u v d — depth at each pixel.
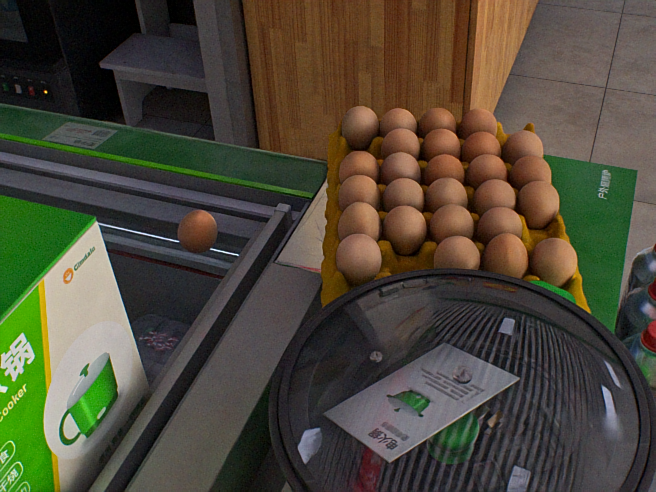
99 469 0.677
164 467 0.653
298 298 0.794
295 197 0.921
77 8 2.364
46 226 0.596
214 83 2.166
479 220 0.813
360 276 0.753
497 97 2.417
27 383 0.565
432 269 0.724
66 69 2.375
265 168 0.978
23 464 0.578
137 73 2.448
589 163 0.955
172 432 0.679
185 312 1.073
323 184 0.931
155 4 2.591
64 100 2.401
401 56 1.963
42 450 0.597
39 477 0.600
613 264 0.821
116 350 0.666
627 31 2.980
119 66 2.423
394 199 0.813
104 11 2.490
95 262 0.613
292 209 0.935
